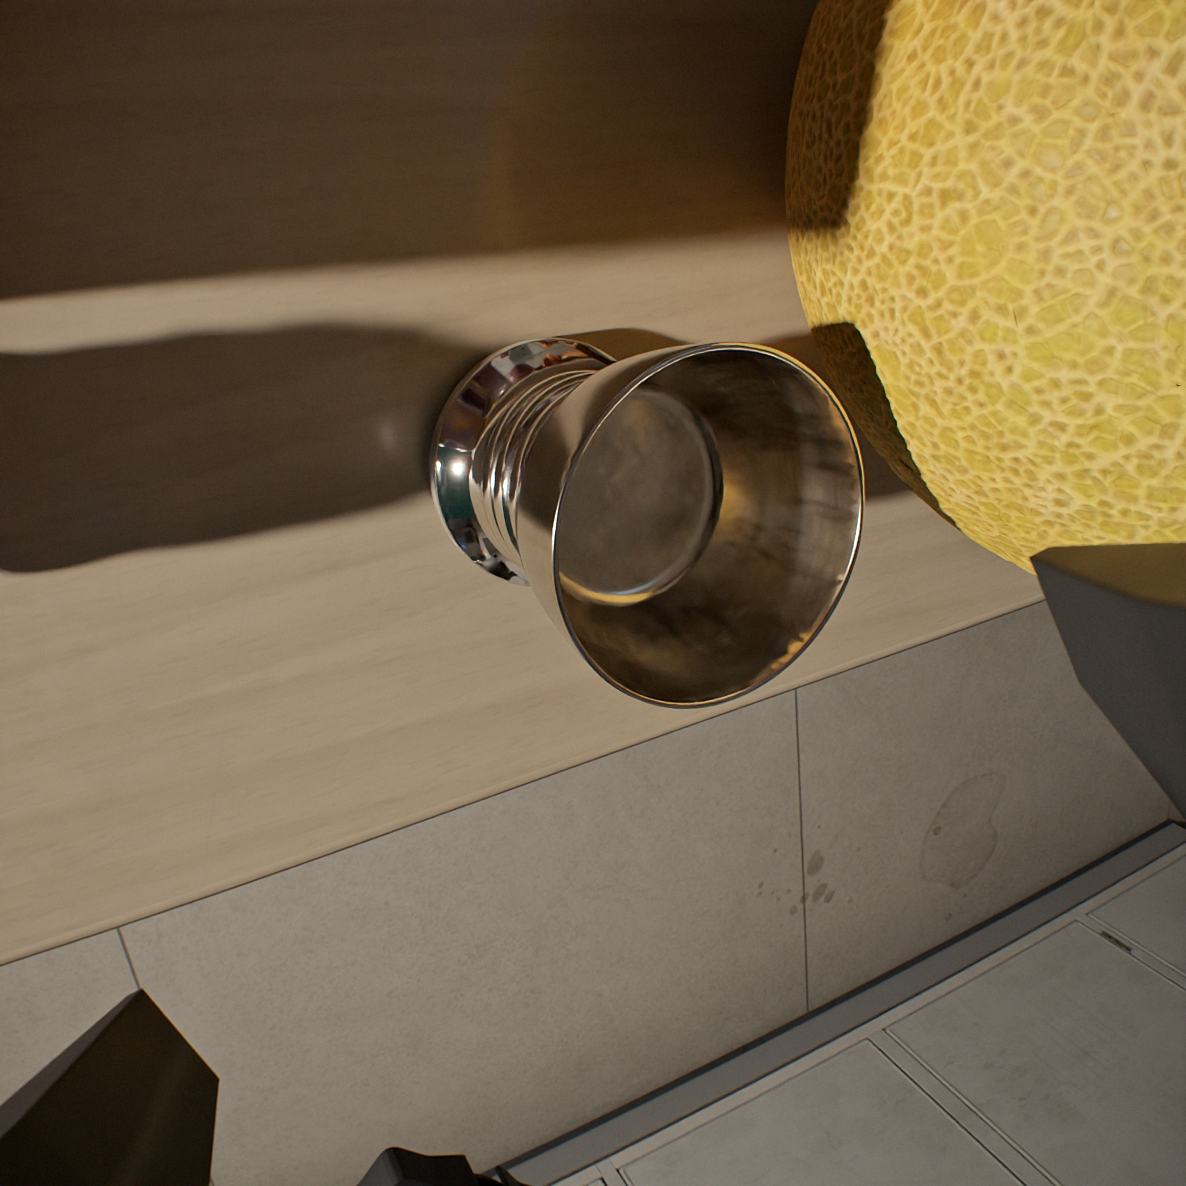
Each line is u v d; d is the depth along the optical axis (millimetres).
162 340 163
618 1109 1304
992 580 265
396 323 179
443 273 180
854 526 156
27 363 155
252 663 184
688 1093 1318
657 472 170
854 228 143
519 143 180
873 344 149
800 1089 1242
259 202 164
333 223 170
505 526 170
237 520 176
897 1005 1417
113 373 161
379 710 197
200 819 187
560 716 216
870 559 244
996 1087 1203
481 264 183
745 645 163
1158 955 1367
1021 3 114
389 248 175
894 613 253
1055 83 112
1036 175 116
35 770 171
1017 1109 1168
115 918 185
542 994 1199
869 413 164
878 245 139
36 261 152
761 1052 1369
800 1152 1156
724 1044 1365
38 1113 61
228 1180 1075
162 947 971
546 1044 1223
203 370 167
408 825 212
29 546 162
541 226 186
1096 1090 1176
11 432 156
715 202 200
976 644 1375
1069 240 116
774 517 170
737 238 205
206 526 174
